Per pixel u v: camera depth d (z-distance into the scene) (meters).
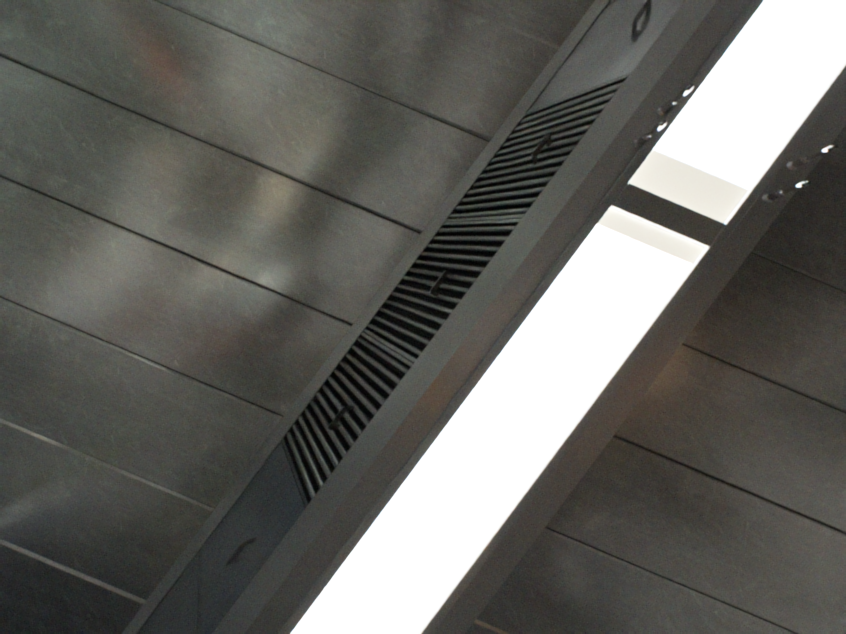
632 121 0.472
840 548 0.745
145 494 0.745
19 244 0.745
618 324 0.468
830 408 0.742
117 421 0.744
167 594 0.697
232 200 0.744
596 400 0.460
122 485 0.745
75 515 0.745
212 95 0.744
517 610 0.744
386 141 0.745
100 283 0.745
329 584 0.468
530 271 0.472
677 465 0.745
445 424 0.460
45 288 0.744
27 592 0.744
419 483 0.468
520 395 0.468
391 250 0.744
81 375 0.743
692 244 0.468
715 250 0.460
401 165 0.745
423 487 0.468
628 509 0.745
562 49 0.730
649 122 0.472
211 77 0.745
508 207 0.607
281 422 0.738
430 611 0.468
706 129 0.468
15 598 0.744
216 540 0.672
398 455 0.472
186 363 0.744
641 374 0.472
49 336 0.743
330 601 0.468
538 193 0.542
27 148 0.744
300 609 0.460
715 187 0.468
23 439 0.744
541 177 0.584
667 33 0.511
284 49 0.744
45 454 0.744
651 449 0.742
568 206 0.472
